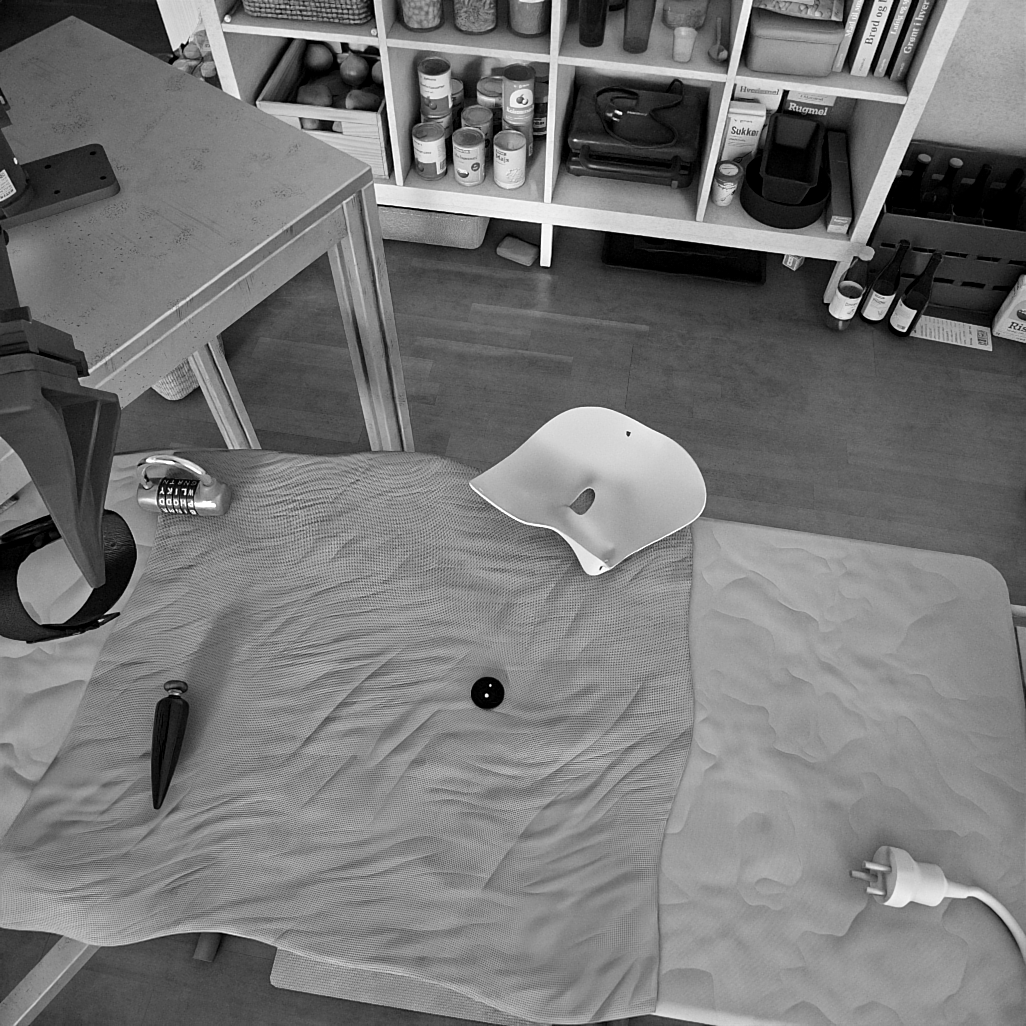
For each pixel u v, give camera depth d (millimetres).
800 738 626
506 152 1923
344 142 1953
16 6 2845
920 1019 528
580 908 561
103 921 551
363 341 914
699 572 700
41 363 269
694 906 564
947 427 1910
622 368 1987
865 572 702
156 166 756
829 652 663
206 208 725
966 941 553
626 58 1683
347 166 758
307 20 1735
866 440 1886
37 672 643
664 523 708
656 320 2072
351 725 625
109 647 654
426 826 588
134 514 721
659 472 727
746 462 1848
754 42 1621
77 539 329
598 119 1964
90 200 725
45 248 696
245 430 1457
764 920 559
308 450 1846
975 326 2083
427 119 1988
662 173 1904
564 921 556
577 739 620
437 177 2018
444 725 627
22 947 1316
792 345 2036
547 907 561
